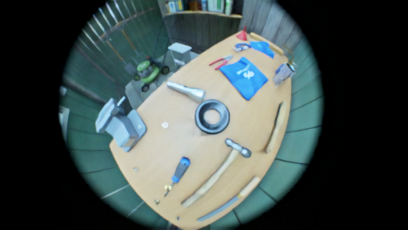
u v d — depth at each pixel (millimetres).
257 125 239
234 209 113
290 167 85
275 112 243
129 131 222
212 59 389
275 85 292
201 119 259
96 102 479
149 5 715
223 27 726
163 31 1397
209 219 102
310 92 116
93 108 404
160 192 174
